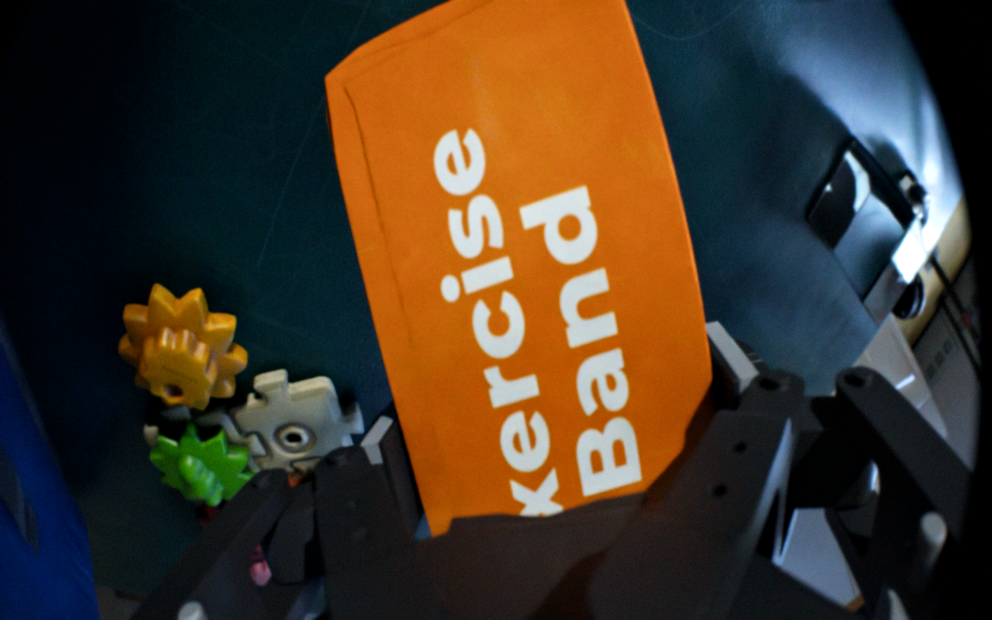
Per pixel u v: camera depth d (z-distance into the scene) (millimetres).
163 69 149
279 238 220
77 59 127
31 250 170
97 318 213
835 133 239
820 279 345
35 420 230
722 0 176
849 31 184
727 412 64
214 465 282
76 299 200
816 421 69
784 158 249
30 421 213
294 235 221
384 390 309
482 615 54
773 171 256
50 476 238
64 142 146
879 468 51
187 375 221
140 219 188
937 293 1588
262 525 89
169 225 196
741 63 202
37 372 218
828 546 792
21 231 160
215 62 156
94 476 297
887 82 208
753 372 84
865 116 230
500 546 65
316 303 251
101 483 305
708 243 287
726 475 52
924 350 1852
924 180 284
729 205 268
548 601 53
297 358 273
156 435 268
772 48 195
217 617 71
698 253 292
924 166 271
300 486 107
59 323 204
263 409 277
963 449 1525
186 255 209
